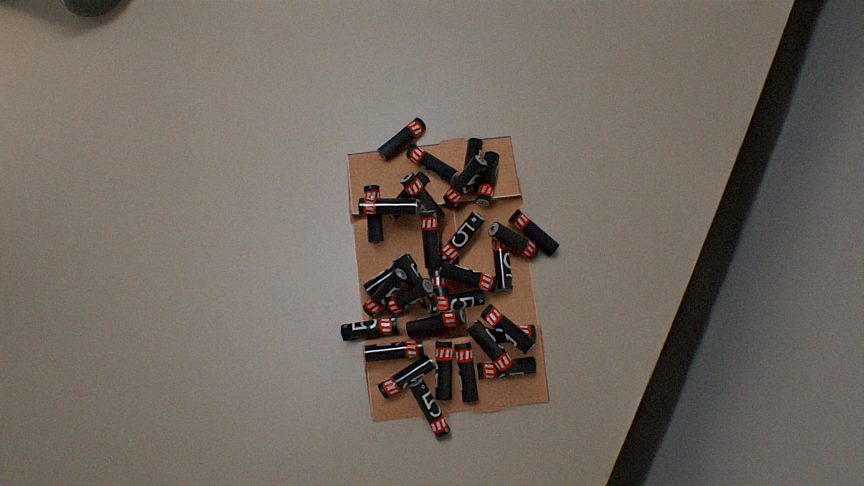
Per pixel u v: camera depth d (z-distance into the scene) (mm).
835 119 695
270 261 663
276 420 633
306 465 624
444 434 616
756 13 711
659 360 973
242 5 719
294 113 693
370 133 688
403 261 626
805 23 961
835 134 679
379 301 630
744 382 643
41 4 725
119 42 713
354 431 630
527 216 669
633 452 896
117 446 629
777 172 813
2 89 705
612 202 671
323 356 644
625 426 628
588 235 664
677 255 659
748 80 696
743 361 668
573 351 642
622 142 683
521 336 601
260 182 679
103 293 659
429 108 693
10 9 724
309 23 714
